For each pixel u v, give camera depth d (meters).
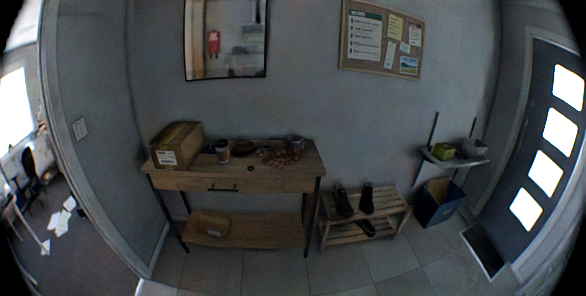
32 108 0.828
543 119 0.520
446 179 1.471
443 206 1.234
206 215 1.217
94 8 0.400
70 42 0.328
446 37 0.911
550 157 0.432
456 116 1.205
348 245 1.332
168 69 0.898
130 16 0.694
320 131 1.160
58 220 0.799
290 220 1.349
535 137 0.635
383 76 1.032
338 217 1.133
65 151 0.389
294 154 0.945
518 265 0.500
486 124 1.288
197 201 1.336
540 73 0.470
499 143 1.114
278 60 0.955
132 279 0.790
